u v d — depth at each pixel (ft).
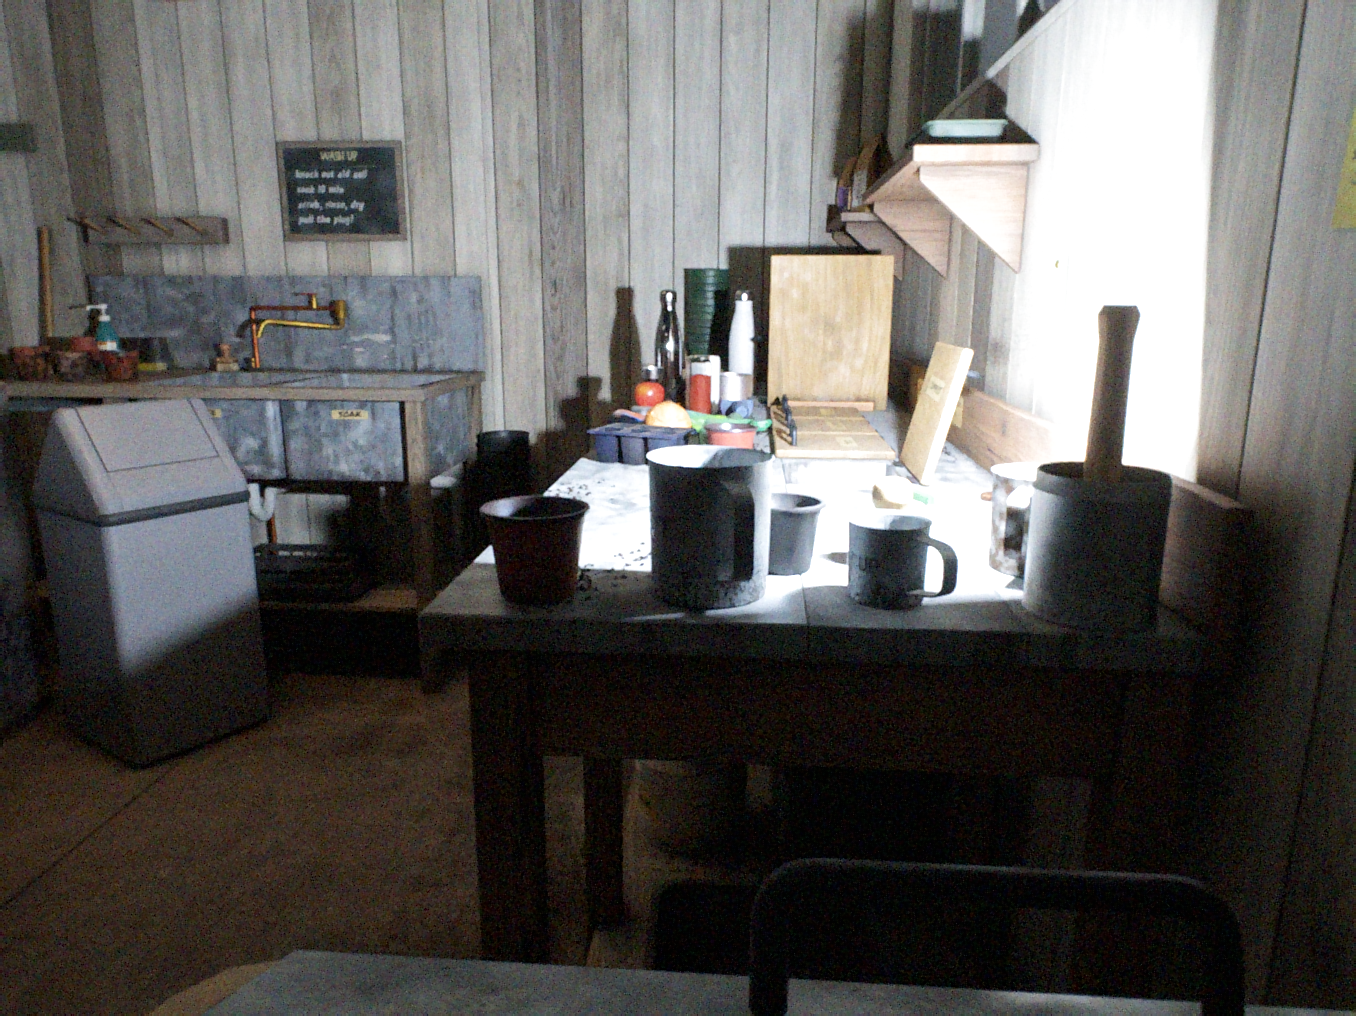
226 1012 0.697
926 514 3.618
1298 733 2.166
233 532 7.682
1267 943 2.275
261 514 9.477
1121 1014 0.746
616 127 9.456
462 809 6.824
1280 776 2.235
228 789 7.087
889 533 2.472
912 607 2.545
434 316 9.904
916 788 4.565
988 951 4.822
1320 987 2.064
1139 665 2.359
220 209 9.951
